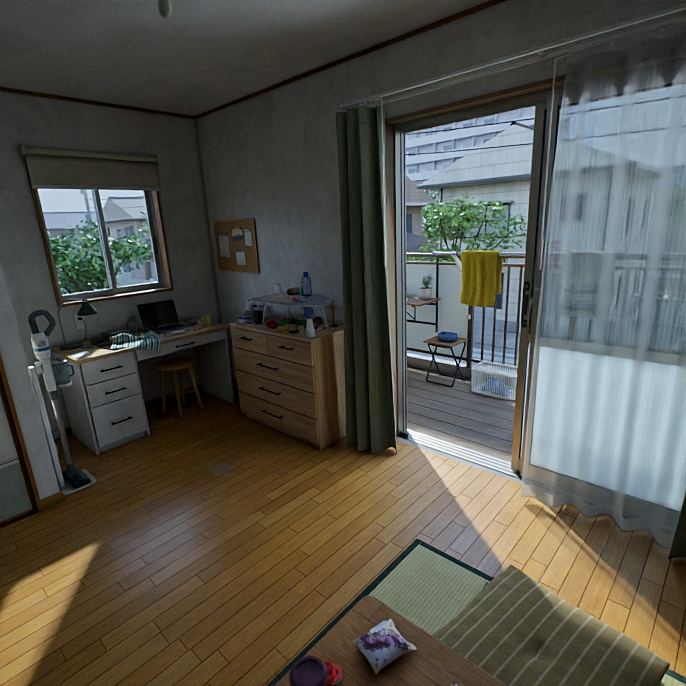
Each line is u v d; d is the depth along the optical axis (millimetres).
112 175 3274
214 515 2320
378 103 2400
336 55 2518
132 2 1827
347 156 2451
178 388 3483
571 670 1304
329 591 1802
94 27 2028
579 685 1262
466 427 3144
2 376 2210
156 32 2112
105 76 2660
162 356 3760
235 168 3494
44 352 2441
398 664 1079
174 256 3753
